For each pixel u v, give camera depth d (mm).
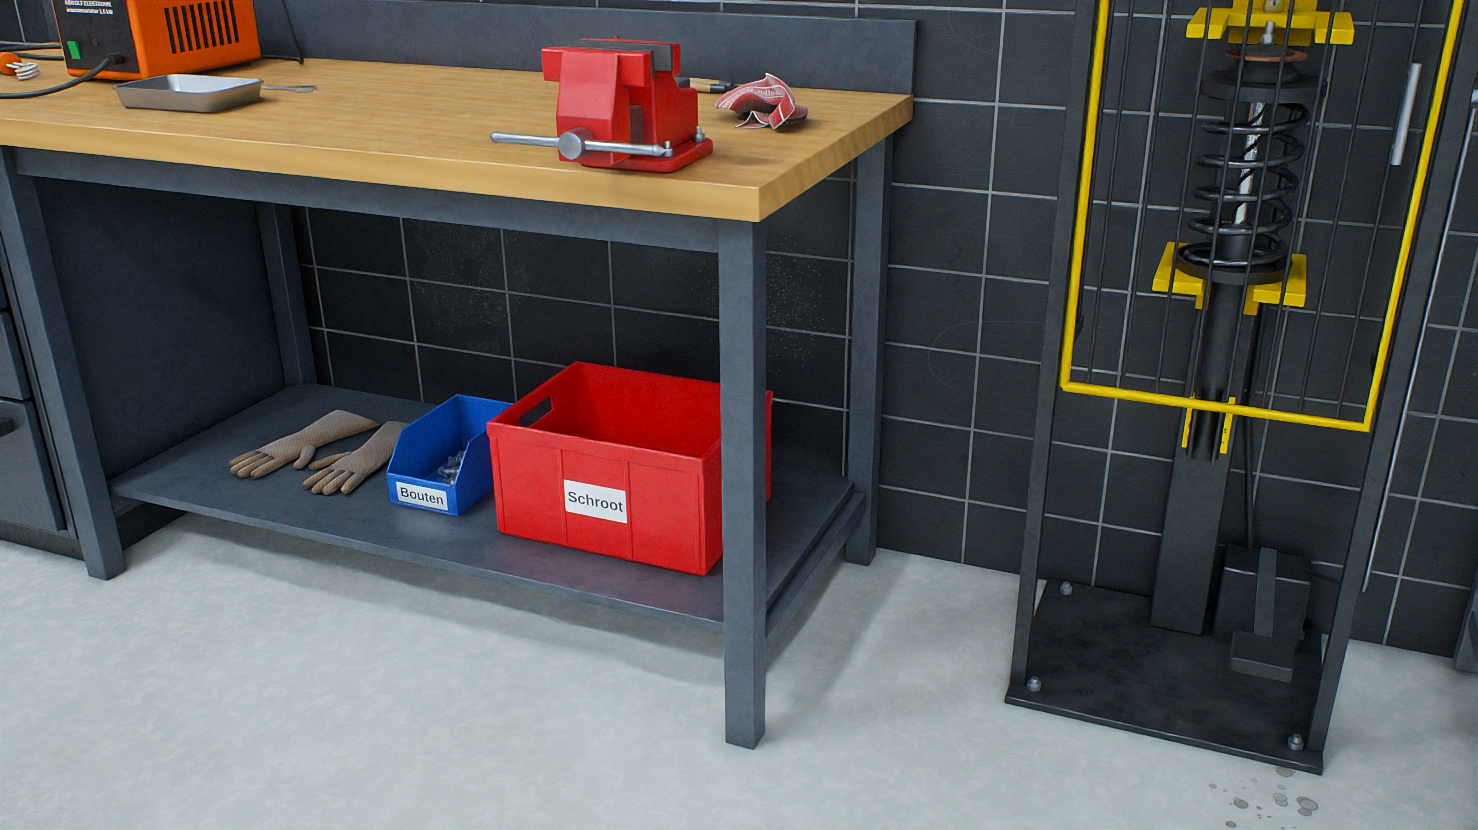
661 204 1614
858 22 2129
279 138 1846
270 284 2790
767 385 2492
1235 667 1853
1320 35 1595
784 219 2342
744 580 1844
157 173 2009
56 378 2267
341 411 2688
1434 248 1602
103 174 2055
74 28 2272
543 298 2619
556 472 2123
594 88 1517
